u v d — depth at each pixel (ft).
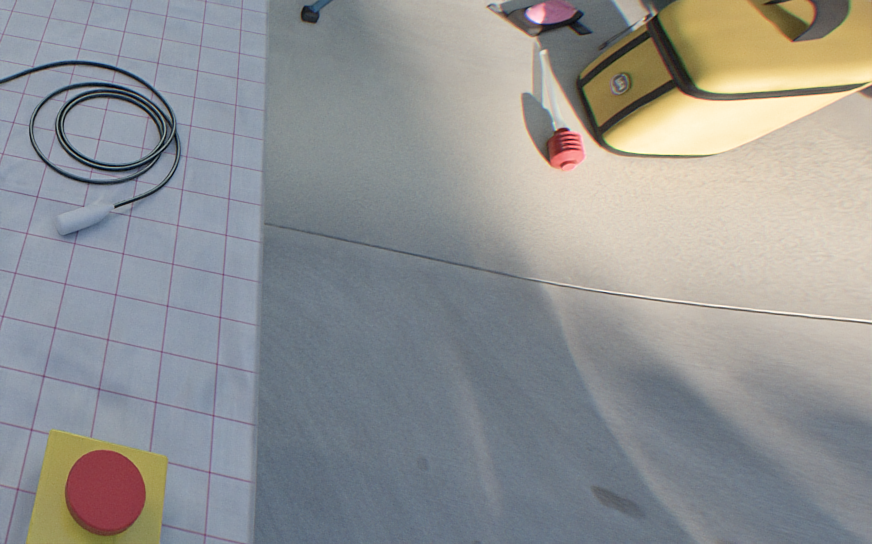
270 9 6.544
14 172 1.766
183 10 2.209
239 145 1.868
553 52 6.387
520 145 5.653
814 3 5.240
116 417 1.395
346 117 5.716
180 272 1.613
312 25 6.440
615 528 3.875
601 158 5.589
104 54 2.058
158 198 1.742
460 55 6.328
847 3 5.209
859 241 5.100
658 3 6.719
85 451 1.168
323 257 4.850
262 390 4.227
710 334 4.649
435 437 4.107
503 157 5.562
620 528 3.879
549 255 4.982
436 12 6.712
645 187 5.403
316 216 5.064
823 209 5.263
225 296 1.581
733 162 5.538
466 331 4.560
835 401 4.431
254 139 1.884
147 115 1.916
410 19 6.616
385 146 5.545
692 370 4.487
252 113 1.945
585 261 4.966
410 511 3.839
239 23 2.187
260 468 3.942
